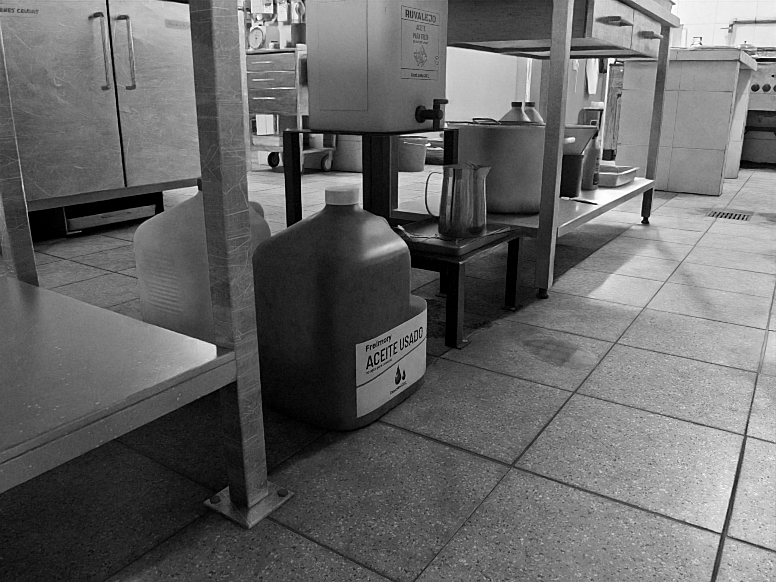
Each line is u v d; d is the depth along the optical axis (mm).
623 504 853
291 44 4266
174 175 2622
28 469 560
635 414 1097
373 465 946
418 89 1472
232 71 683
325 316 977
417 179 4206
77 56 2181
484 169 1508
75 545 764
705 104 3516
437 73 1531
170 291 1171
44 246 2321
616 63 5327
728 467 934
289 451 982
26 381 672
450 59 5301
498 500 862
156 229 1172
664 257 2190
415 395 1169
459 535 792
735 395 1164
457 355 1351
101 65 2263
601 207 2031
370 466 943
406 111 1445
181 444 998
